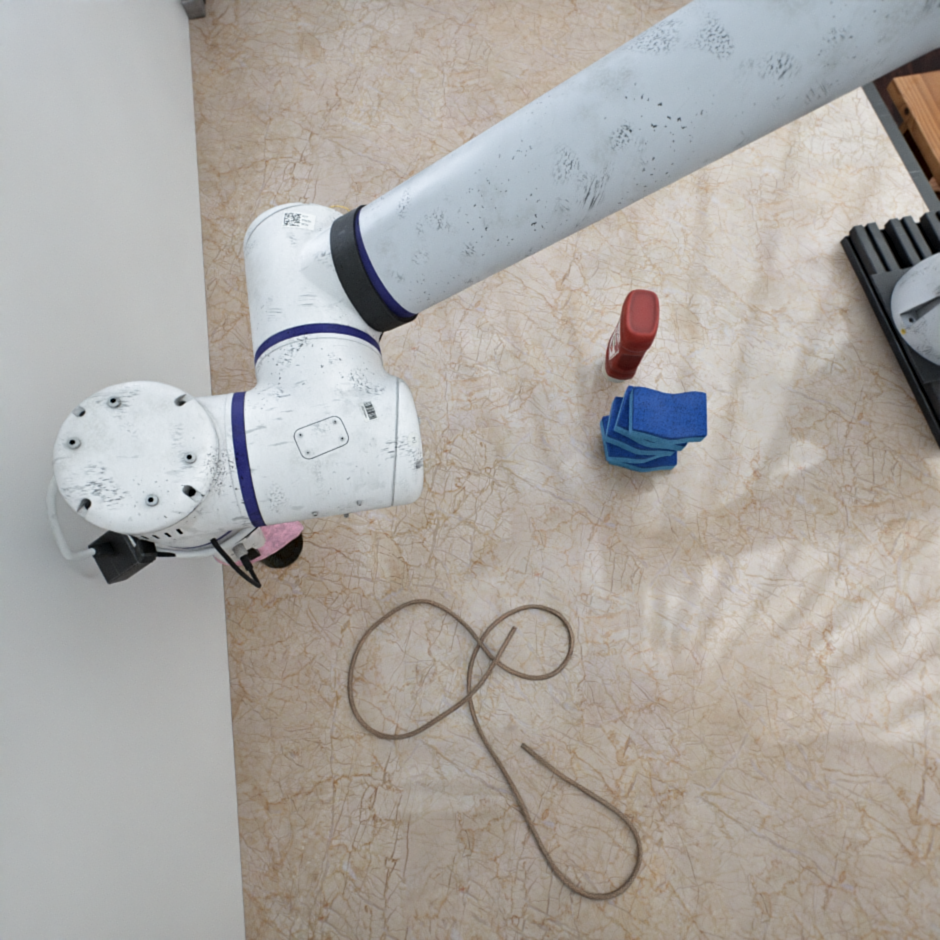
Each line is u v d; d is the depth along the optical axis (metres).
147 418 0.362
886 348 0.942
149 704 0.611
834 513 0.861
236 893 0.717
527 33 1.185
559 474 0.893
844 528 0.854
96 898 0.483
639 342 0.785
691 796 0.752
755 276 0.992
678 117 0.330
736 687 0.791
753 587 0.832
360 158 1.097
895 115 2.170
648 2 1.202
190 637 0.726
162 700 0.637
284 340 0.413
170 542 0.418
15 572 0.464
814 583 0.831
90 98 0.737
